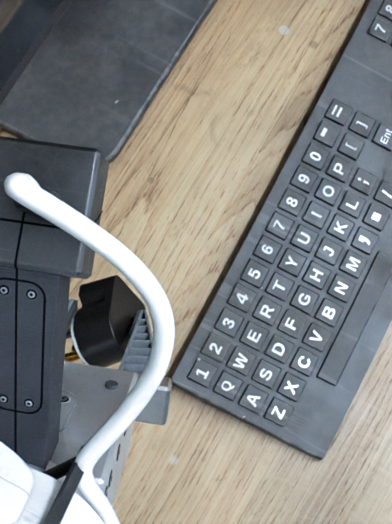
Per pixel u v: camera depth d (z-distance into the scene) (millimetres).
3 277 275
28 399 295
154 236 730
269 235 713
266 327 699
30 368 290
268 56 765
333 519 683
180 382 687
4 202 271
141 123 751
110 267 725
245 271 703
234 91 758
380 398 703
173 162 744
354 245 713
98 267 725
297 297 702
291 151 746
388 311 708
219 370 691
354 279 711
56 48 752
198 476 690
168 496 687
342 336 699
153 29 756
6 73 625
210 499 686
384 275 710
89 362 482
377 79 743
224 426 698
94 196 272
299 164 725
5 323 282
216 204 736
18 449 306
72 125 737
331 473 691
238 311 700
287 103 755
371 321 705
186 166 743
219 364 692
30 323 281
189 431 697
